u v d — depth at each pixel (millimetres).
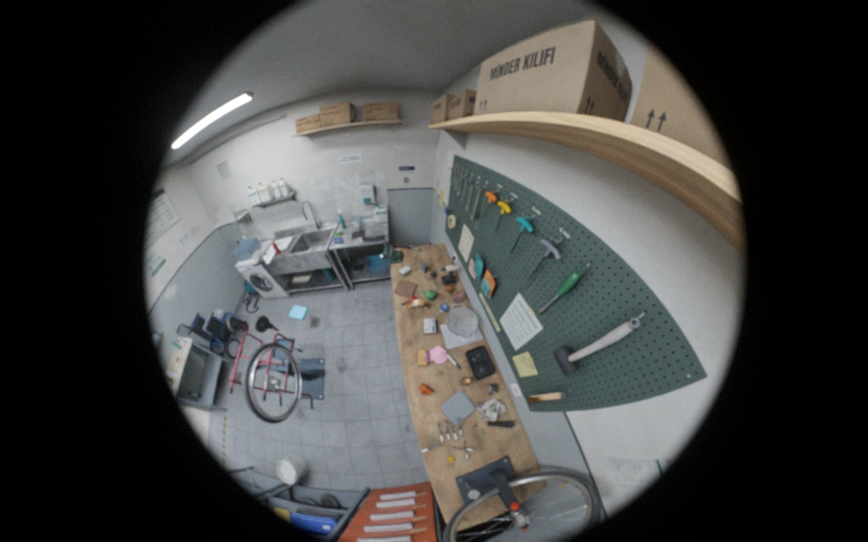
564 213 414
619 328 236
